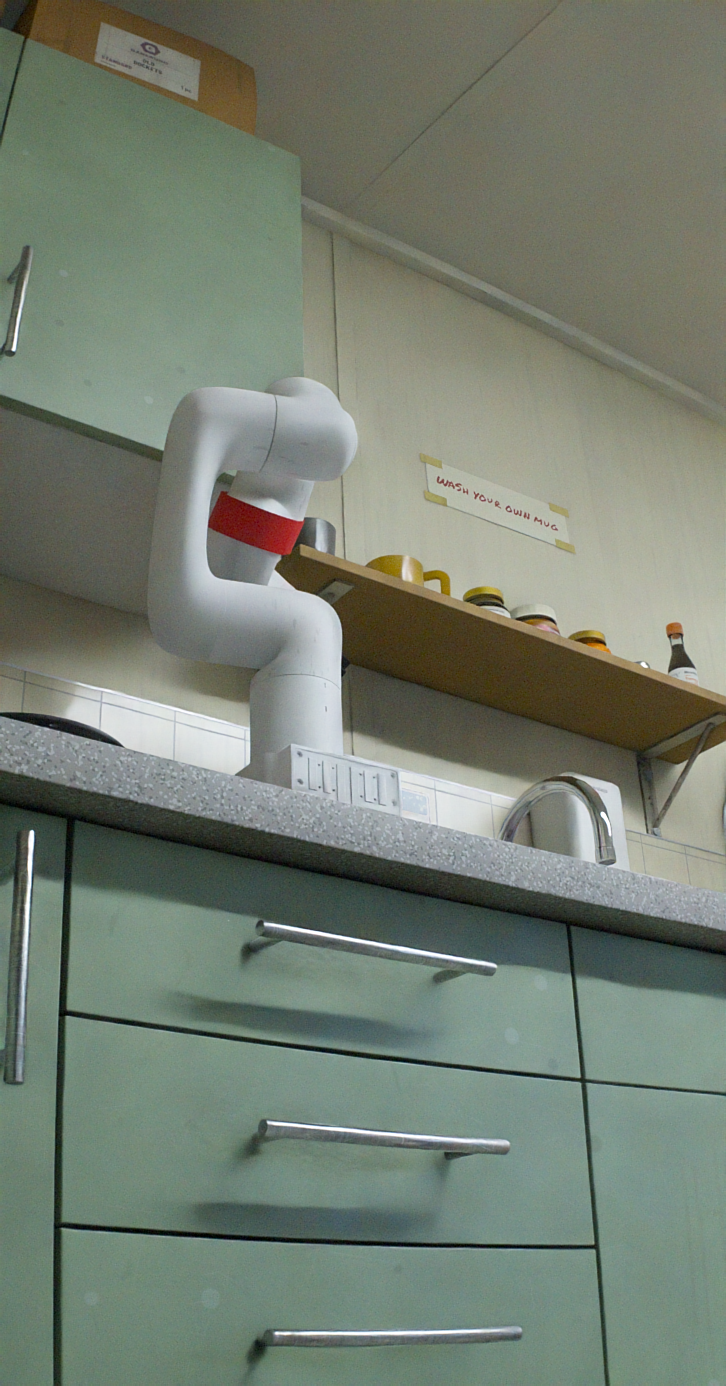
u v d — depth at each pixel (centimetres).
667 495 270.0
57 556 168.8
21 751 90.4
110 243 161.1
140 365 155.2
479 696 209.6
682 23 205.3
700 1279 110.0
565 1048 112.4
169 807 95.4
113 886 94.8
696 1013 123.4
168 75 187.9
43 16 179.9
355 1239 93.4
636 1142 112.5
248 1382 83.9
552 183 237.8
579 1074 112.1
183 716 178.1
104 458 152.2
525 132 227.0
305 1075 97.1
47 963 89.4
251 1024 96.4
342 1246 92.6
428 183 237.4
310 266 235.8
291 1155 93.6
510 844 112.8
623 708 214.7
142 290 160.7
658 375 283.4
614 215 245.0
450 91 218.6
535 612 209.9
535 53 211.4
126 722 172.6
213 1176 89.5
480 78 215.9
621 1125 112.3
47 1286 79.5
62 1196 82.8
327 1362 87.8
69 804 94.0
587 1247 106.4
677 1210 111.8
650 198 241.1
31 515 161.0
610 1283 104.4
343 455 133.5
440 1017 106.4
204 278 168.1
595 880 116.9
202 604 125.3
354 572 178.9
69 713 168.2
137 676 177.6
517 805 189.0
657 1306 106.1
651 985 121.5
